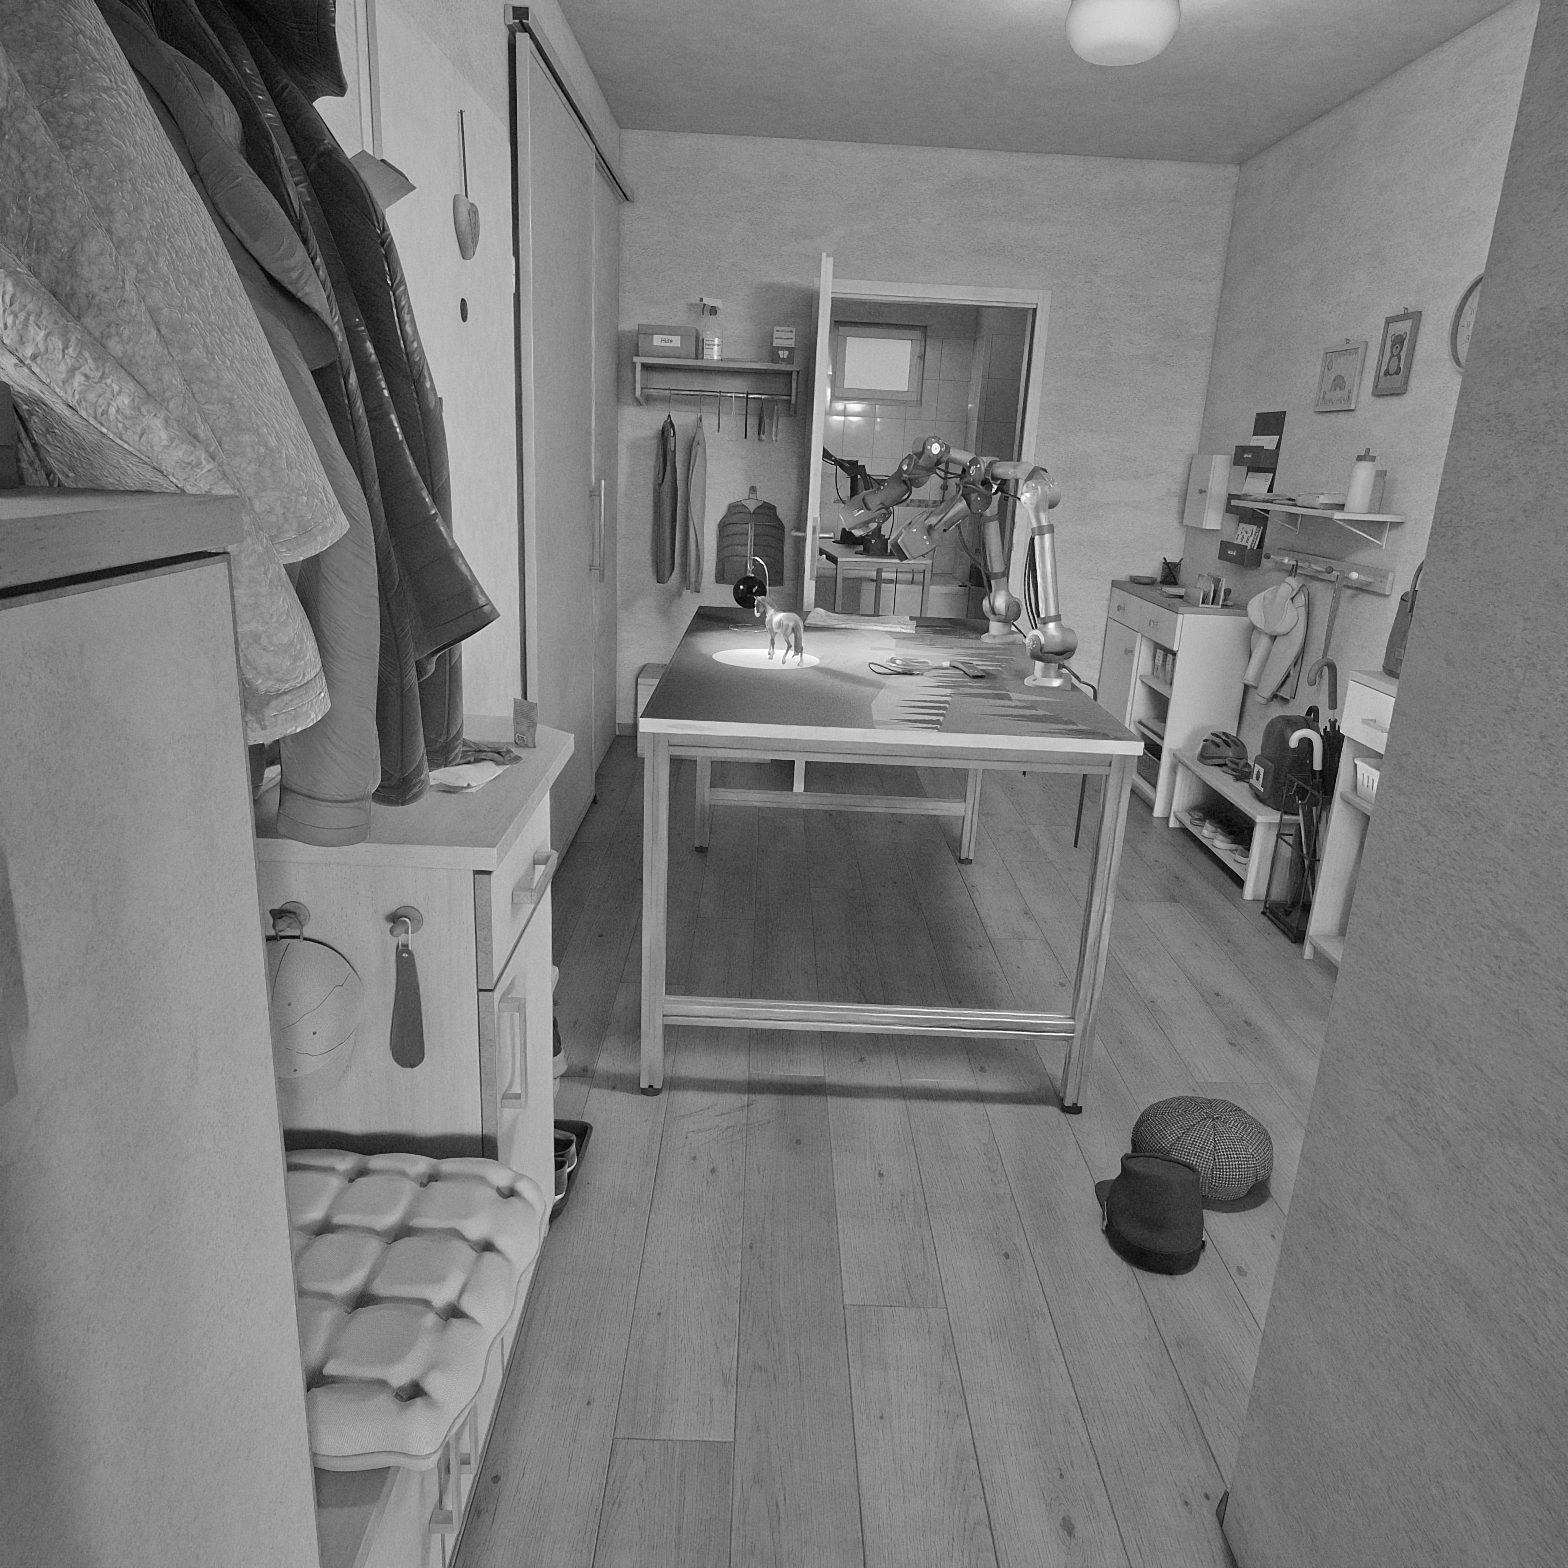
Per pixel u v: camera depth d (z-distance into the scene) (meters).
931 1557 1.469
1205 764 4.237
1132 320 4.914
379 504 1.130
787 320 4.899
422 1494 1.213
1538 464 0.991
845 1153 2.299
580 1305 1.863
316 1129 1.494
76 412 0.626
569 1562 1.438
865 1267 1.982
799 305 4.882
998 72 3.752
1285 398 4.228
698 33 3.534
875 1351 1.799
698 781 3.861
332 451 0.943
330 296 1.043
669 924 3.339
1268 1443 1.409
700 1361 1.762
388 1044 1.459
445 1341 1.147
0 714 0.486
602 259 4.381
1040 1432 1.665
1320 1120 1.316
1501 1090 1.004
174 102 0.878
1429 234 3.333
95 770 0.557
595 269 4.227
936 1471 1.593
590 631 4.192
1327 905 3.277
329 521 0.823
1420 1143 1.120
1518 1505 0.959
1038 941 3.352
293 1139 1.498
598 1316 1.841
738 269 4.838
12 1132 0.506
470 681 2.605
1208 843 4.085
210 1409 0.710
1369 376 3.636
